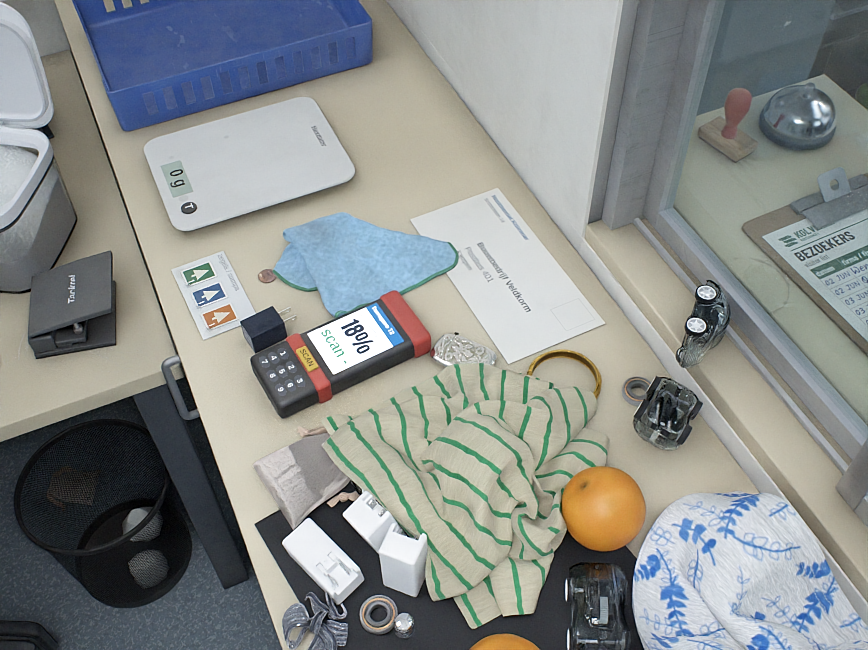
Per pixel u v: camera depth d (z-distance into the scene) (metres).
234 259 1.023
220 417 0.893
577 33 0.867
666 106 0.874
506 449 0.781
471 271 1.003
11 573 1.787
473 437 0.787
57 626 1.720
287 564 0.795
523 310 0.968
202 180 1.078
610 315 0.964
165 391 1.274
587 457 0.837
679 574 0.775
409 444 0.849
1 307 1.236
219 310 0.975
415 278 0.997
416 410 0.876
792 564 0.733
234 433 0.882
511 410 0.835
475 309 0.970
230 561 1.689
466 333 0.953
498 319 0.961
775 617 0.750
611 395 0.902
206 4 1.333
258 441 0.876
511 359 0.928
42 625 1.722
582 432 0.869
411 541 0.735
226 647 1.690
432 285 0.994
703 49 0.804
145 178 1.109
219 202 1.055
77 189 1.378
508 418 0.841
